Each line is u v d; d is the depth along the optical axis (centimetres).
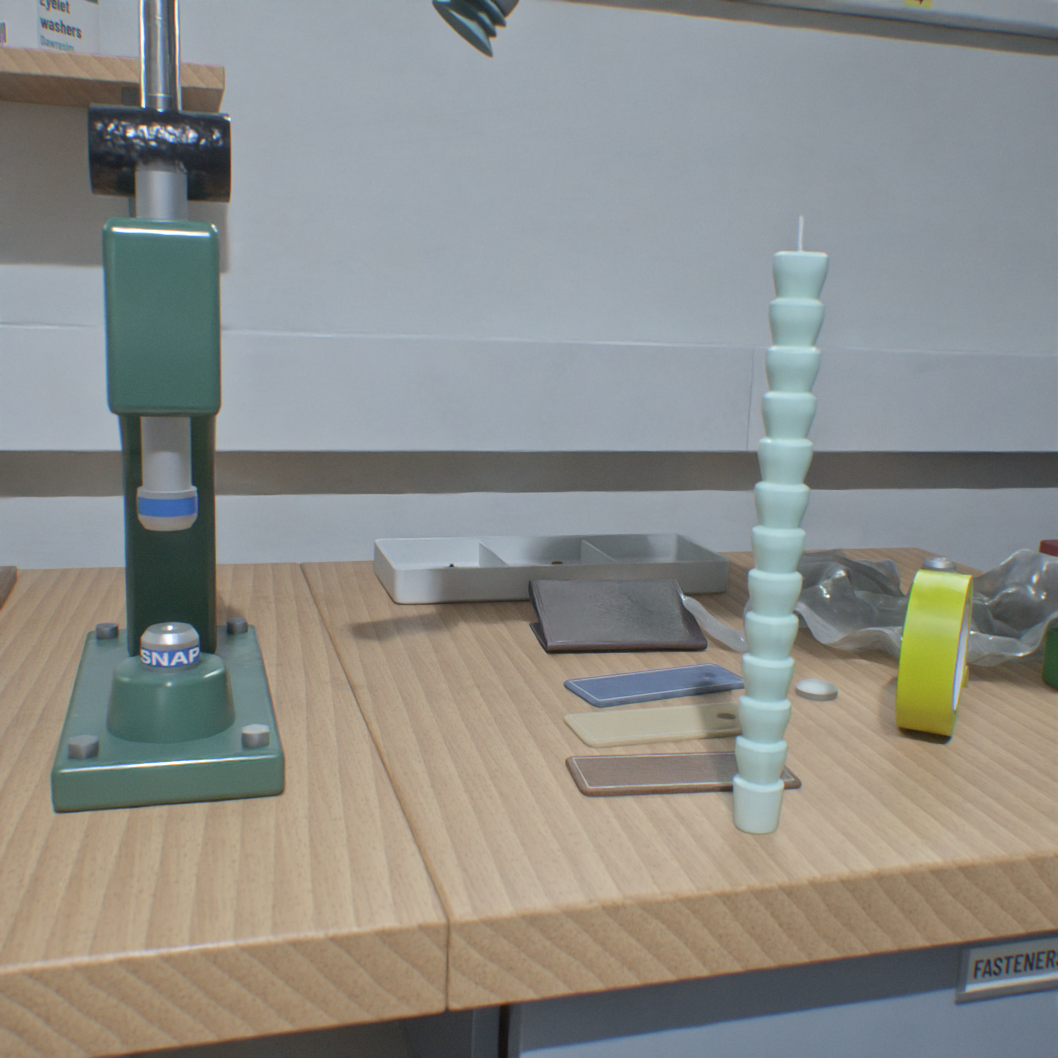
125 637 70.4
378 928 44.0
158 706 54.4
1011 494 128.4
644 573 93.2
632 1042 50.4
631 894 47.0
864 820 54.6
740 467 118.7
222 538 105.9
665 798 56.1
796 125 113.5
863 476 122.9
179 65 54.4
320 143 101.8
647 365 108.8
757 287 115.6
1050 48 119.5
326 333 100.6
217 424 99.2
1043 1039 56.9
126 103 85.2
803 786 58.2
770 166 113.6
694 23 108.9
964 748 64.1
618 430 109.2
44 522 101.4
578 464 113.9
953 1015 55.1
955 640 61.7
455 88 104.0
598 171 109.0
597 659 77.2
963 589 63.3
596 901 46.4
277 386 100.0
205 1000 42.6
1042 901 52.6
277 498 106.5
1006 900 52.0
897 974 53.7
